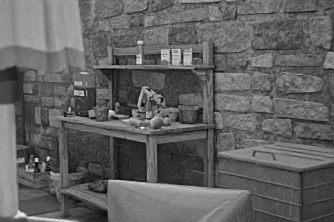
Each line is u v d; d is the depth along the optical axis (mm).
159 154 4286
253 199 2627
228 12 3566
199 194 2321
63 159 4418
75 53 1092
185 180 4040
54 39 1023
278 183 2502
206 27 3745
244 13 3455
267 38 3310
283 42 3217
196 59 3845
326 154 2715
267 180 2555
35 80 6073
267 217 2557
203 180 3878
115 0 4639
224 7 3604
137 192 2432
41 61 999
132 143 4593
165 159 4223
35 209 4709
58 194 4891
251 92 3460
